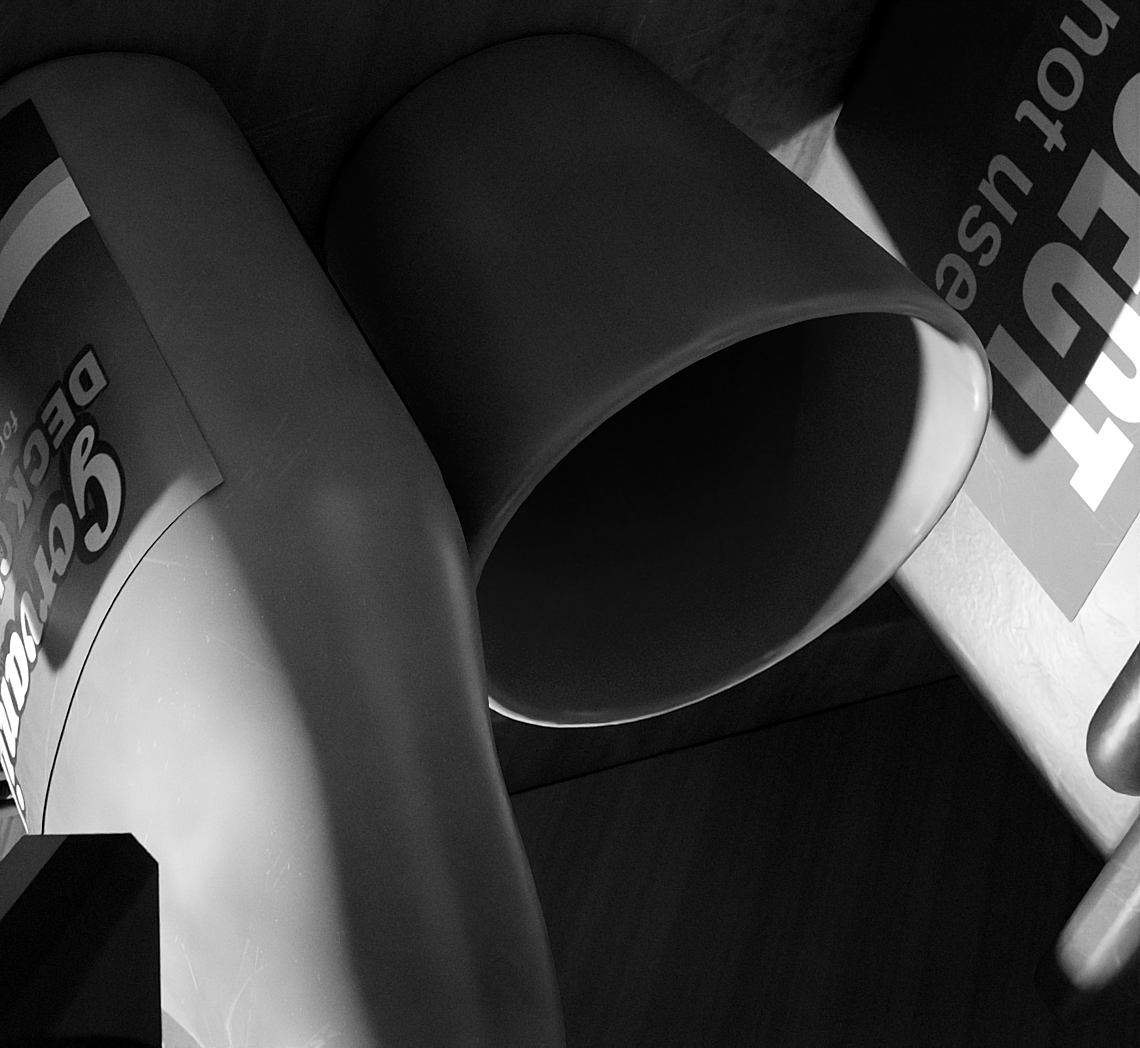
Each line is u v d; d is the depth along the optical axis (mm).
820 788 594
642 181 378
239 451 305
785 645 422
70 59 364
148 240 333
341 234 413
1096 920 410
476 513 349
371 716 292
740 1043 520
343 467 307
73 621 313
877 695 630
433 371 370
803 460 435
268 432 307
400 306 384
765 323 349
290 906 285
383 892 283
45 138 350
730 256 360
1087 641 425
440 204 389
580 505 436
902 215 464
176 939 307
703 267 358
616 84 407
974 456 410
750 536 433
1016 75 434
